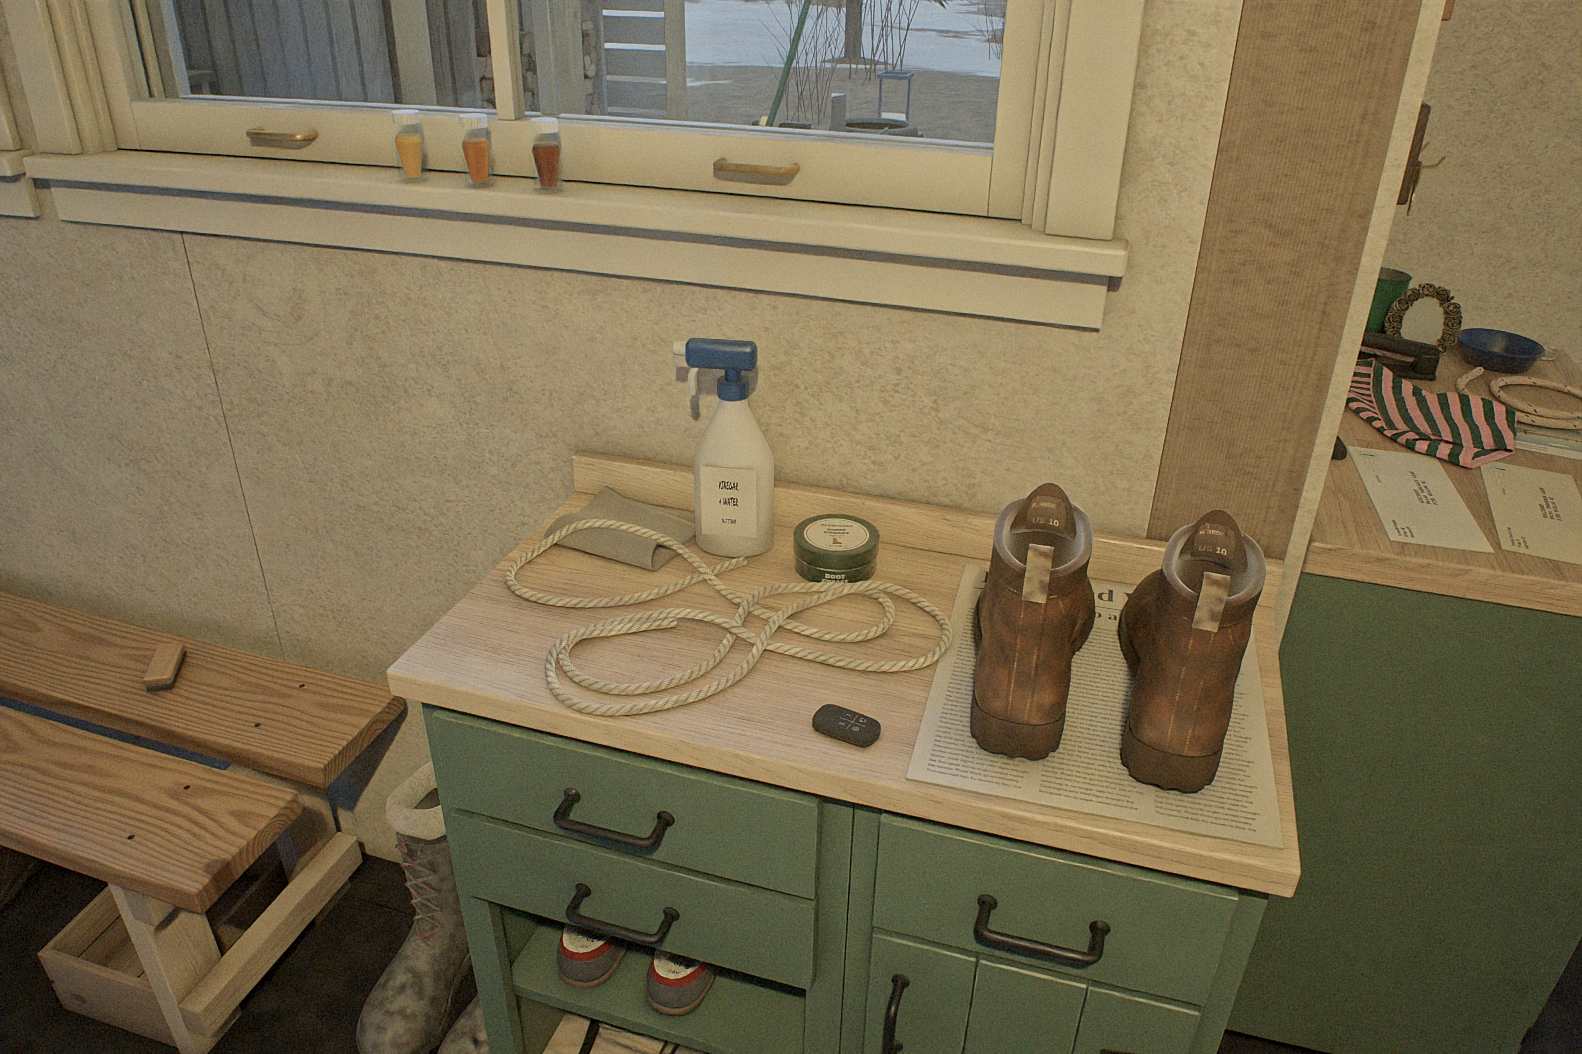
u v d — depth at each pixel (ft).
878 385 3.939
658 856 3.467
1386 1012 4.592
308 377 4.708
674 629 3.631
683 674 3.368
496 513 4.739
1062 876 3.014
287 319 4.598
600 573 3.926
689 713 3.254
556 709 3.261
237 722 4.982
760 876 3.370
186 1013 4.808
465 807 3.645
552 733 3.418
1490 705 3.828
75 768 4.679
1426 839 4.151
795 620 3.689
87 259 4.785
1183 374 3.597
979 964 3.267
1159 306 3.520
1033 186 3.524
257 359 4.749
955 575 3.956
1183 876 2.943
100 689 5.163
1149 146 3.311
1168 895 2.935
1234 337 3.493
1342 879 4.349
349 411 4.726
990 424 3.880
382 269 4.341
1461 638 3.750
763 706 3.289
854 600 3.802
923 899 3.210
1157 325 3.550
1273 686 3.410
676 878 3.490
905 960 3.352
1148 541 3.861
